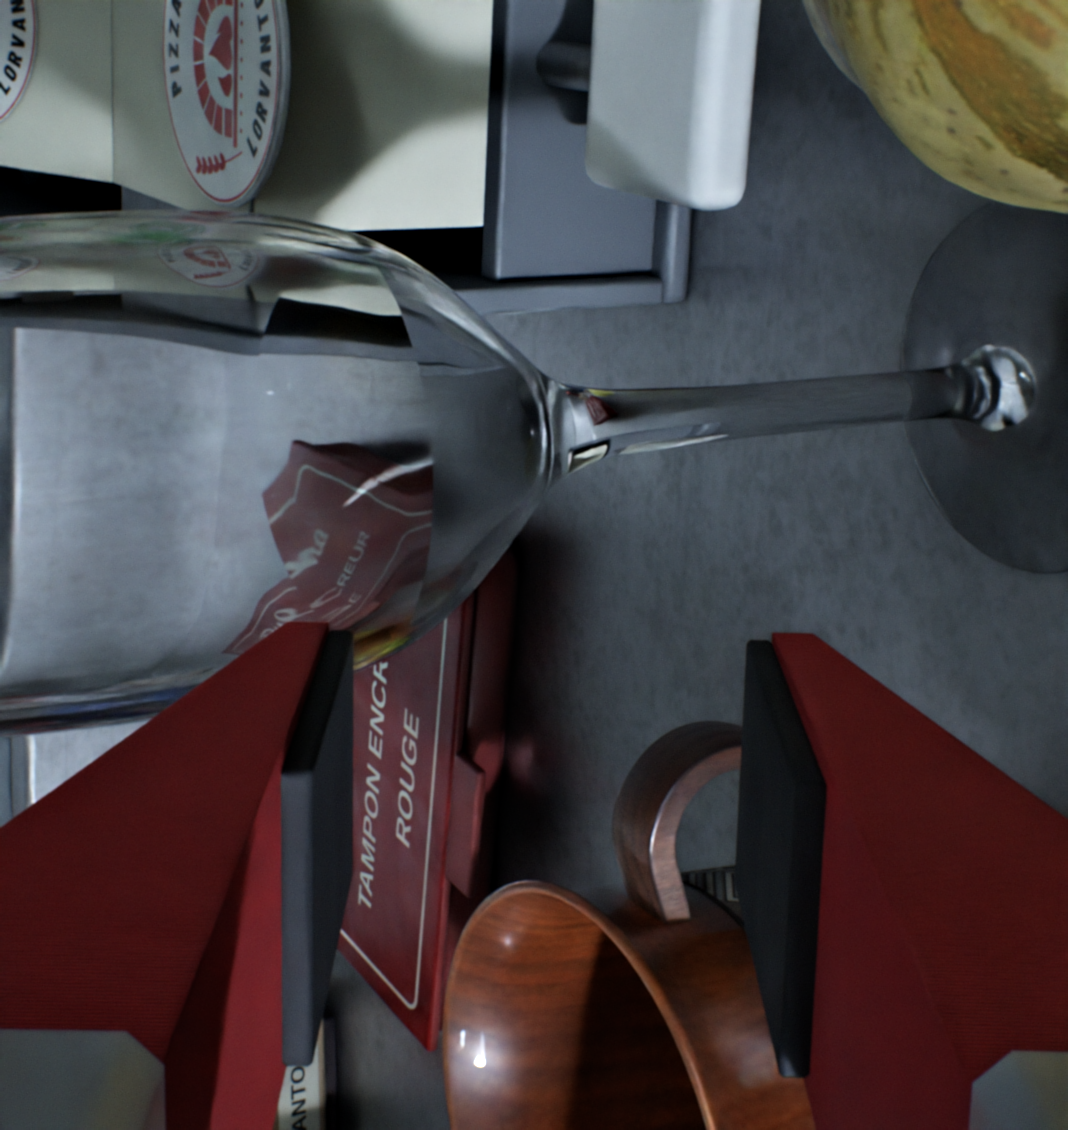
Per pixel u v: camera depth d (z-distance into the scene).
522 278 0.374
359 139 0.346
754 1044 0.288
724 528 0.389
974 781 0.130
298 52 0.337
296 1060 0.138
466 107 0.355
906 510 0.344
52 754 0.590
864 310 0.348
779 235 0.365
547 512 0.443
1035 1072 0.083
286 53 0.321
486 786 0.470
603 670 0.431
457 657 0.451
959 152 0.227
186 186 0.363
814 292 0.358
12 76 0.401
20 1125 0.077
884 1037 0.111
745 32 0.319
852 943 0.122
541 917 0.325
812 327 0.360
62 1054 0.083
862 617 0.357
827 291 0.355
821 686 0.150
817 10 0.236
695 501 0.396
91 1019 0.094
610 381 0.416
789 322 0.365
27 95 0.401
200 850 0.115
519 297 0.370
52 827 0.118
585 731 0.440
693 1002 0.287
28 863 0.113
